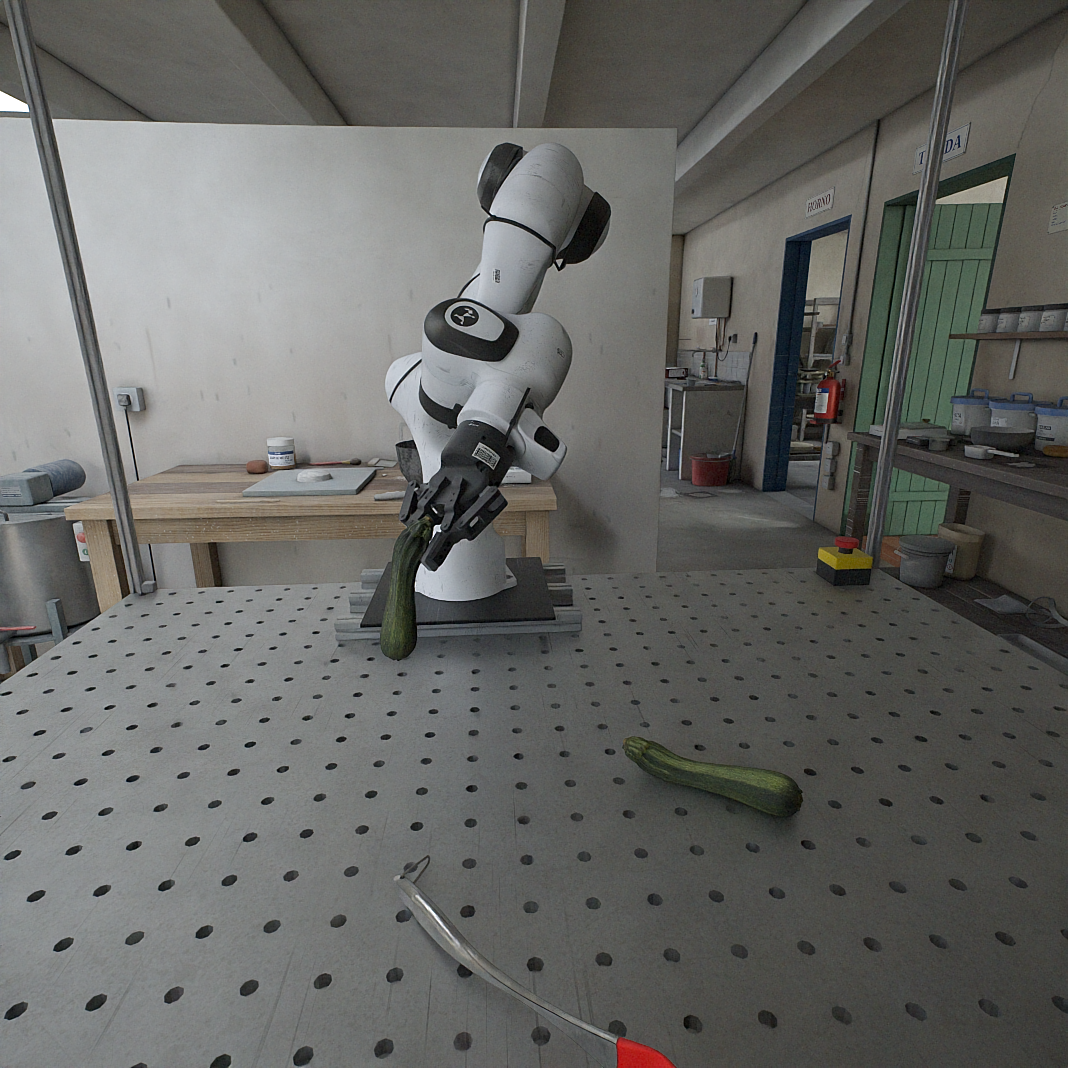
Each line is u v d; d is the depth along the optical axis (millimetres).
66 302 2382
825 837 607
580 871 570
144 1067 430
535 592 1099
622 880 560
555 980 475
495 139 2300
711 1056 426
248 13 2396
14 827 636
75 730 790
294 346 2458
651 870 570
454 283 2423
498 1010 455
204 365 2462
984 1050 432
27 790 687
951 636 1010
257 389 2495
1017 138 2964
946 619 1070
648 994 465
